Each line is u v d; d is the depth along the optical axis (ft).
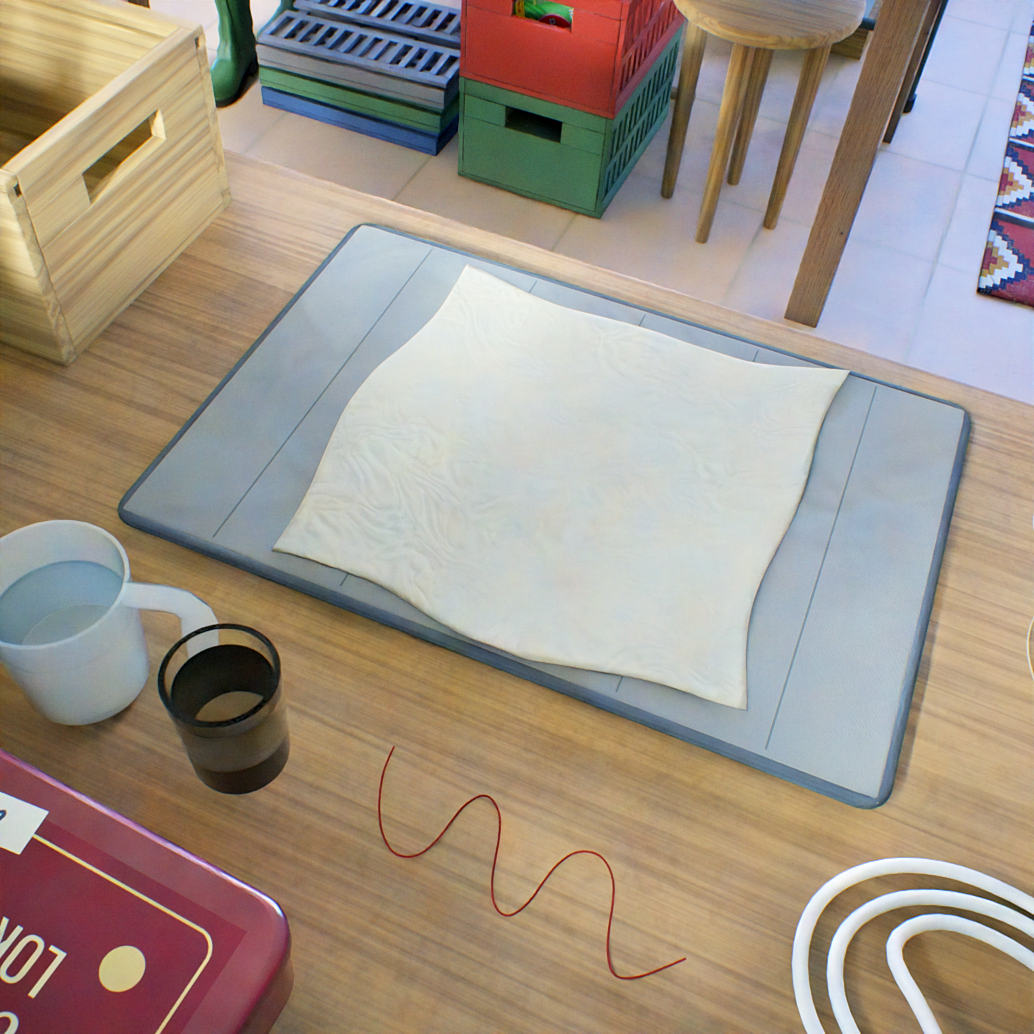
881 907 1.720
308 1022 1.592
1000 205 7.417
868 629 2.035
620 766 1.867
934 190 7.524
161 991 1.415
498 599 2.027
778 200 6.982
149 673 1.929
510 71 6.582
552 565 2.084
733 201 7.323
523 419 2.314
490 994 1.629
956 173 7.664
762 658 1.984
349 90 7.370
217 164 2.648
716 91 8.158
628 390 2.386
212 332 2.469
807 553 2.138
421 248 2.650
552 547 2.110
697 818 1.817
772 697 1.935
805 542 2.154
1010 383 6.373
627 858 1.768
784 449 2.301
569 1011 1.620
